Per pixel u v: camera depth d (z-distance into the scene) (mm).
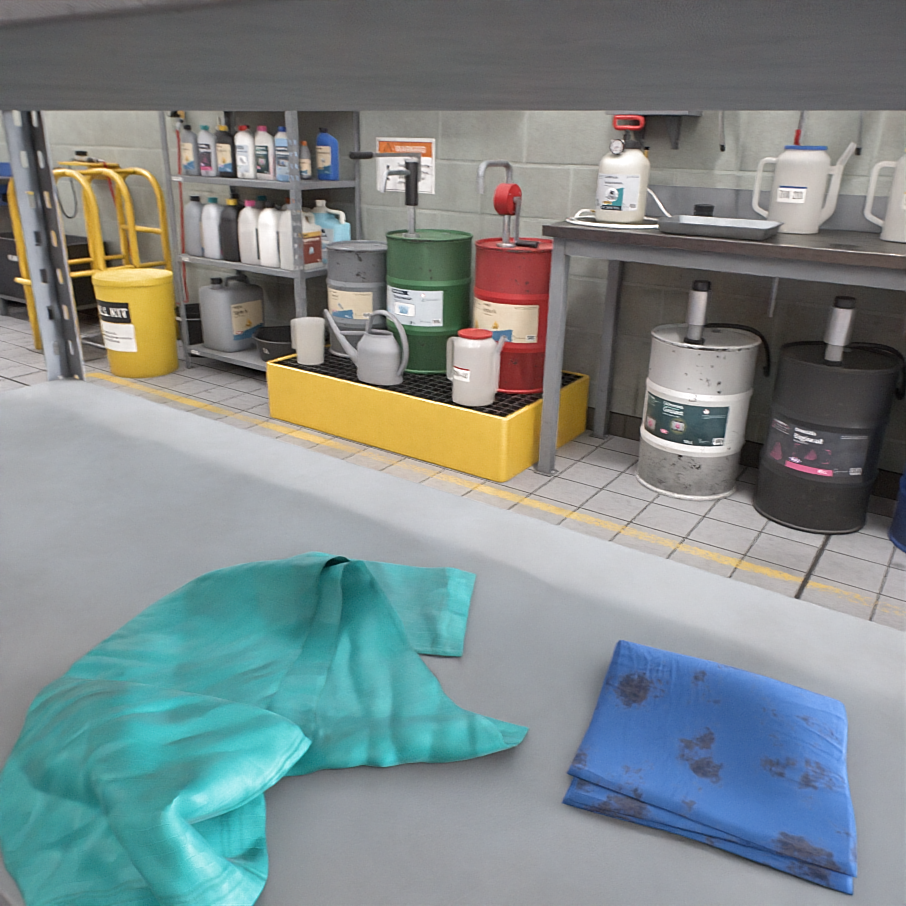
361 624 550
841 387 2485
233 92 427
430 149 3623
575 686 514
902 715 493
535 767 447
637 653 508
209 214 3977
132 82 354
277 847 394
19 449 874
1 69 290
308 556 631
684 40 167
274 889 372
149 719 413
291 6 132
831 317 2465
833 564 2481
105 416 980
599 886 377
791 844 394
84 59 242
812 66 218
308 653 531
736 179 2925
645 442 2976
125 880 372
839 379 2480
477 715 463
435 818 412
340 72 273
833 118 2693
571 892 373
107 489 781
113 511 737
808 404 2555
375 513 743
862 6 121
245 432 937
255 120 4184
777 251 2352
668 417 2841
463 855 391
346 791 428
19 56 236
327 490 789
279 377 3545
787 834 400
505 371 3186
